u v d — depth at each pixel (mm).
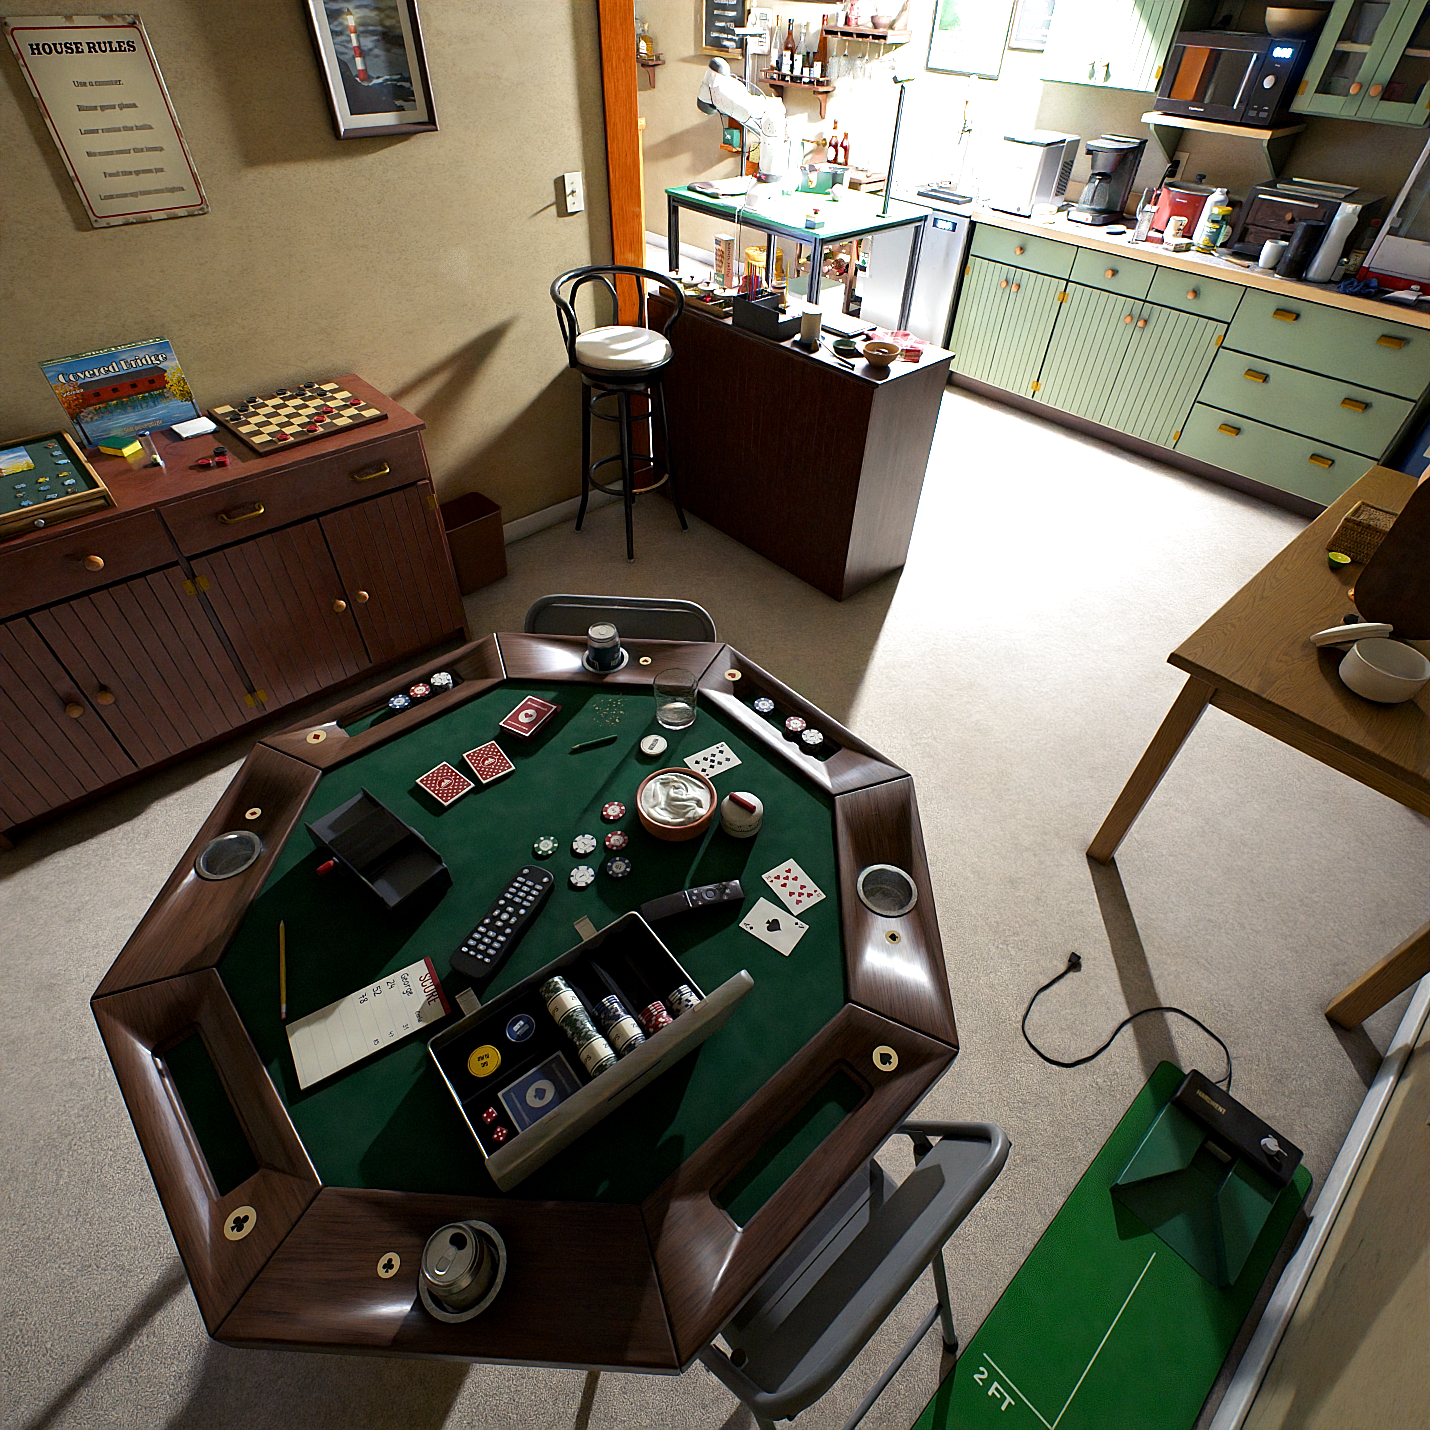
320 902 1233
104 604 2001
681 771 1392
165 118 1969
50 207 1917
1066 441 4214
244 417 2280
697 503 3508
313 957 1166
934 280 4377
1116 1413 1387
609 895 1254
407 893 1185
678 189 4232
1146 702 2737
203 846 1291
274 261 2281
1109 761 2530
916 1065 1064
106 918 2040
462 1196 940
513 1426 1360
